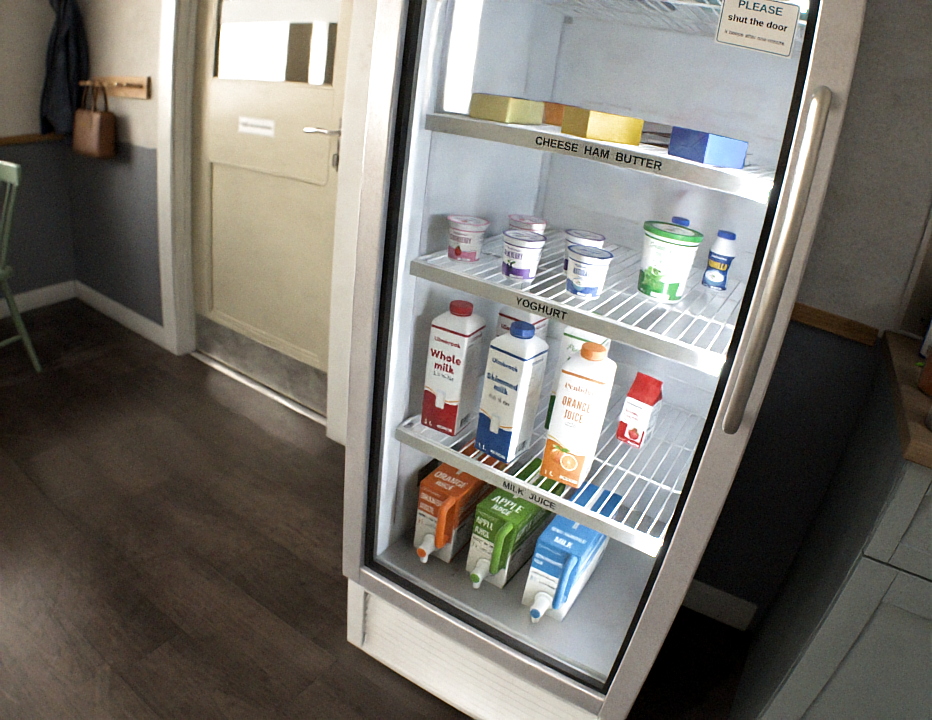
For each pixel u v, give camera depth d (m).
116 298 2.788
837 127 0.558
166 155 2.236
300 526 1.738
